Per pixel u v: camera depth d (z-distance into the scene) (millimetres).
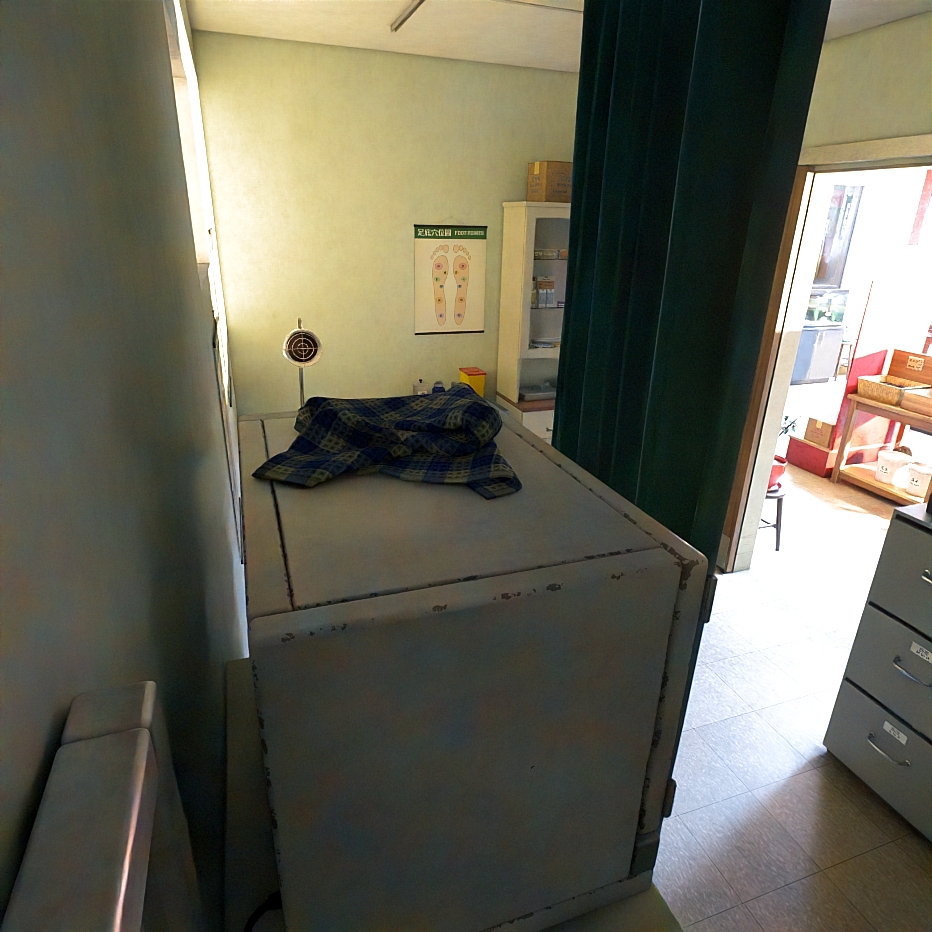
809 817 2100
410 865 423
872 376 4652
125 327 385
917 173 7796
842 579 3533
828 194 2868
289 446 595
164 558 435
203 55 2797
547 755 430
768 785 2217
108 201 375
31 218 225
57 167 268
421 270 3461
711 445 1044
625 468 1269
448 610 357
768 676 2755
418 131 3208
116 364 345
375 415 646
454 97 3209
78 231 292
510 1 2268
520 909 484
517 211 3336
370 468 536
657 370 1095
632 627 414
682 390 1067
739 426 1051
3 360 184
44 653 190
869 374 4702
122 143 454
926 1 2197
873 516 4321
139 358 424
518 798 436
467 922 467
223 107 2891
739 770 2275
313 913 407
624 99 1117
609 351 1218
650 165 1048
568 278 1345
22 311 204
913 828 2069
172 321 658
